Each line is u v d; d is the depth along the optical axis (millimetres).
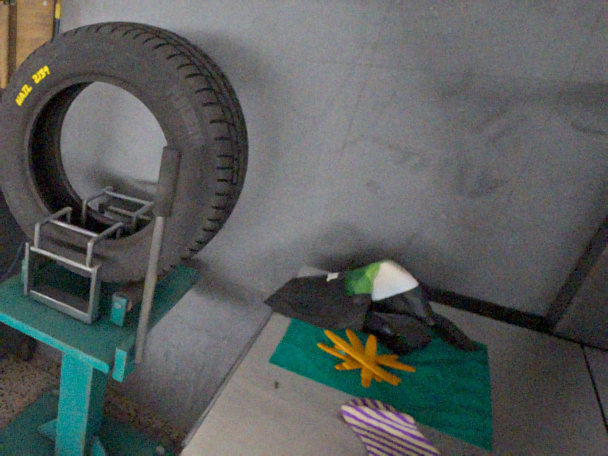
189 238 1015
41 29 1513
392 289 944
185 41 991
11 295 1265
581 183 939
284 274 1337
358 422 744
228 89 972
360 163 1146
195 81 914
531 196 987
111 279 1176
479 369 860
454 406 781
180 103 931
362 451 702
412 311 922
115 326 1155
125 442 1649
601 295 901
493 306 1083
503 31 935
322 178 1205
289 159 1236
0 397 1838
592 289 906
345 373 845
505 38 937
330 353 891
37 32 1525
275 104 1214
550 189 967
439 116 1033
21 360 2025
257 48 1198
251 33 1195
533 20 907
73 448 1524
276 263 1341
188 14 1268
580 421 759
